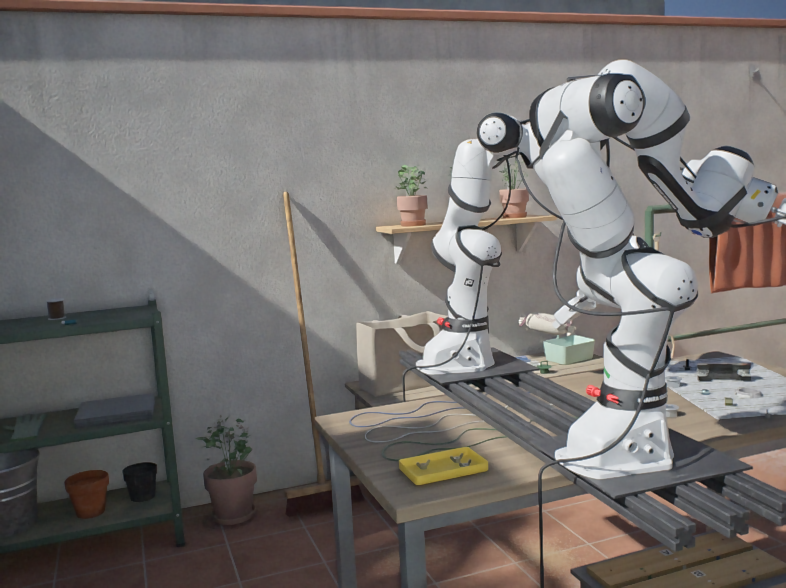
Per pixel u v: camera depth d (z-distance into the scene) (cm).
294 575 260.0
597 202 127.7
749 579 204.3
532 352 369.5
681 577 206.2
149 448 310.0
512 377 211.7
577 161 125.8
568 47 354.8
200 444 317.3
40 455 295.5
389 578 254.9
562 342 357.2
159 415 282.1
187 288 307.1
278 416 327.8
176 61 294.5
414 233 339.3
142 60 290.1
